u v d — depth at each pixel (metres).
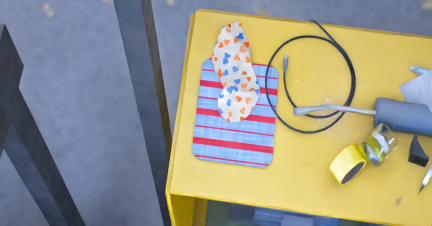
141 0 1.254
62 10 2.836
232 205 1.780
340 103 1.512
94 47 2.759
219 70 1.546
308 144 1.474
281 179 1.443
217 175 1.450
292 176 1.445
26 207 2.491
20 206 2.493
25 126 1.574
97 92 2.676
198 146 1.475
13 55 1.376
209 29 1.598
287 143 1.476
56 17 2.822
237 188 1.437
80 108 2.649
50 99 2.669
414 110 1.436
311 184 1.437
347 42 1.575
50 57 2.746
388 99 1.453
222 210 2.029
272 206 1.422
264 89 1.527
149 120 1.631
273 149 1.471
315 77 1.540
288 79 1.539
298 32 1.589
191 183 1.444
